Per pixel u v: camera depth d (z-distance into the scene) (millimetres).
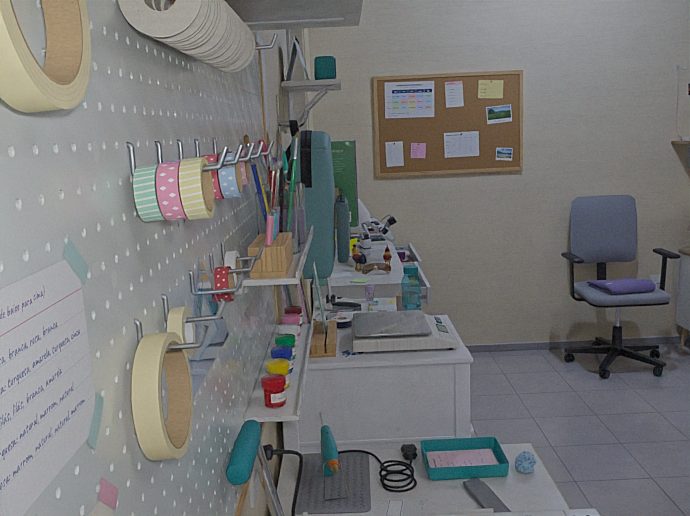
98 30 438
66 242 377
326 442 1330
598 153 4153
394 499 1291
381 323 1597
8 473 300
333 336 1560
